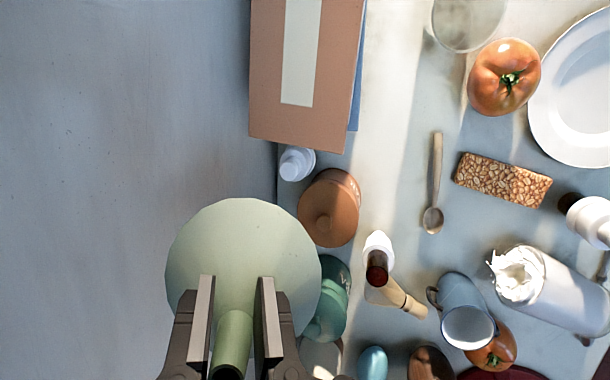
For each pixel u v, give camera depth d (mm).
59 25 150
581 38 320
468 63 369
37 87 144
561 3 326
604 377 1225
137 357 236
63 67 155
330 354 521
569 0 323
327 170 459
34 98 143
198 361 86
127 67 194
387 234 477
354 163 454
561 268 365
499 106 327
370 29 388
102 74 177
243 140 381
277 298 120
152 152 226
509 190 390
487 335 398
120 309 213
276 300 119
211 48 285
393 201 456
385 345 551
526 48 306
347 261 514
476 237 437
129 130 202
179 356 90
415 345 530
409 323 520
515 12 340
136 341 233
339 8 250
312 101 283
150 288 242
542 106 350
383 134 428
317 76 274
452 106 390
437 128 404
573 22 328
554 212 396
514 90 317
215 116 308
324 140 292
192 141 275
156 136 228
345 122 281
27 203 146
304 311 160
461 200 426
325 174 441
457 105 388
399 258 484
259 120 305
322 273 471
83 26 162
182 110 255
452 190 425
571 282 357
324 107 282
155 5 211
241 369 104
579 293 354
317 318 439
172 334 95
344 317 434
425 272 479
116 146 193
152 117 221
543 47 343
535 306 357
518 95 317
